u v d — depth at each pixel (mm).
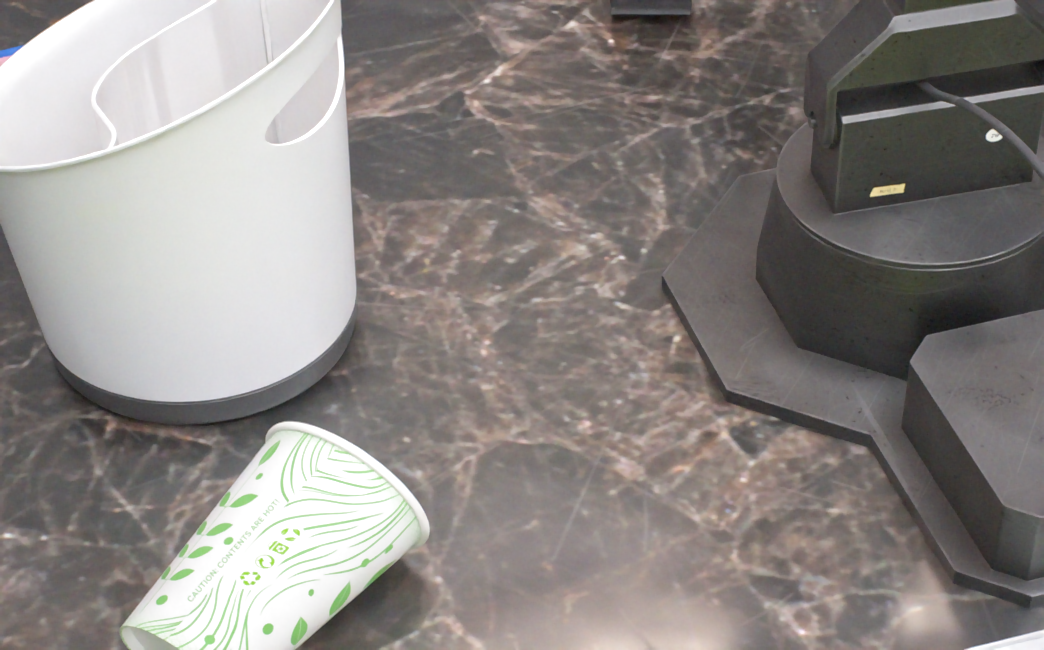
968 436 942
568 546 974
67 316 985
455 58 1226
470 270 1103
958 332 987
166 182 903
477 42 1236
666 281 1080
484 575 964
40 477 1012
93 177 899
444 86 1209
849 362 1036
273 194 934
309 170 944
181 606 886
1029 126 990
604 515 986
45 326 1015
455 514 989
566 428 1025
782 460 1007
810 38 1231
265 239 949
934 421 965
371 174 1158
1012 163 1005
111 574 970
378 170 1160
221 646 882
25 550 981
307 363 1026
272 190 932
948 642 931
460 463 1011
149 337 977
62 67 1023
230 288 960
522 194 1143
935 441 970
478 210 1135
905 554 966
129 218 917
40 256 959
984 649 933
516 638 939
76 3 1273
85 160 888
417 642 939
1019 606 944
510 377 1049
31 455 1022
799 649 931
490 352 1061
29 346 1073
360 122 1189
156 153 889
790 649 931
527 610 949
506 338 1068
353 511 911
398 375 1052
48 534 987
